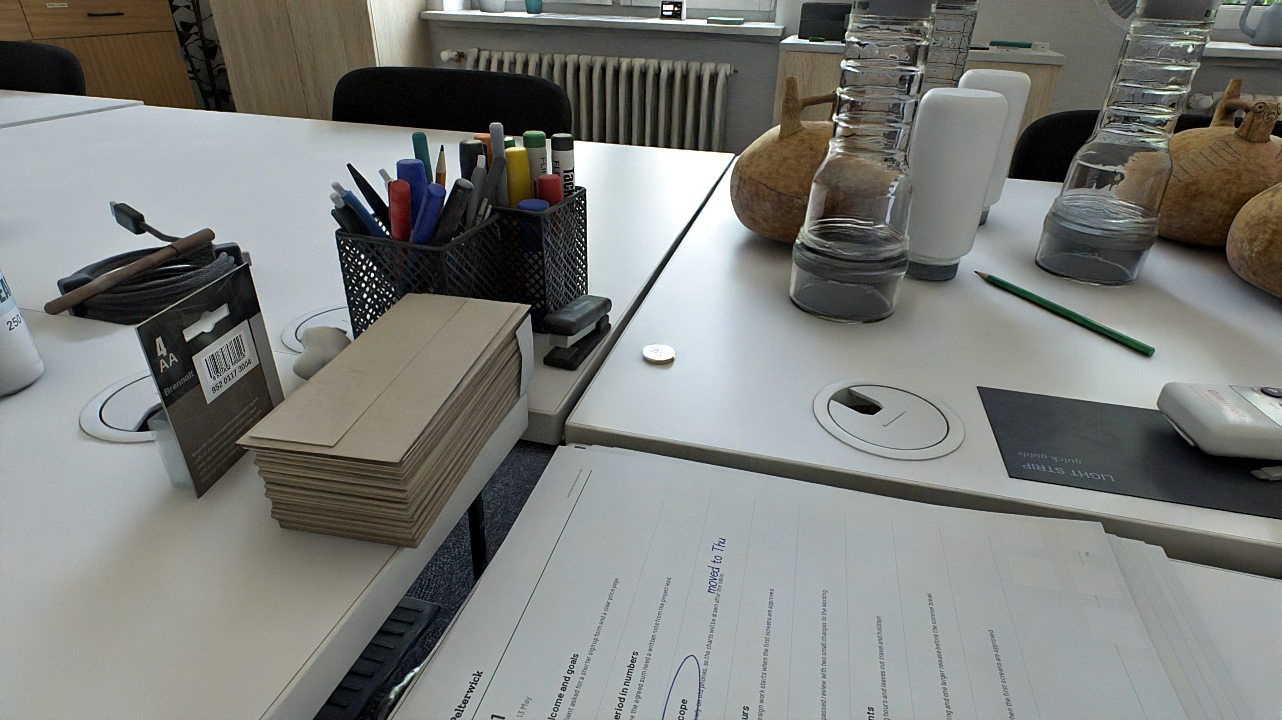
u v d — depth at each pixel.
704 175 0.991
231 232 0.725
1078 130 1.030
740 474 0.395
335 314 0.556
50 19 2.527
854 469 0.400
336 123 1.260
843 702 0.272
